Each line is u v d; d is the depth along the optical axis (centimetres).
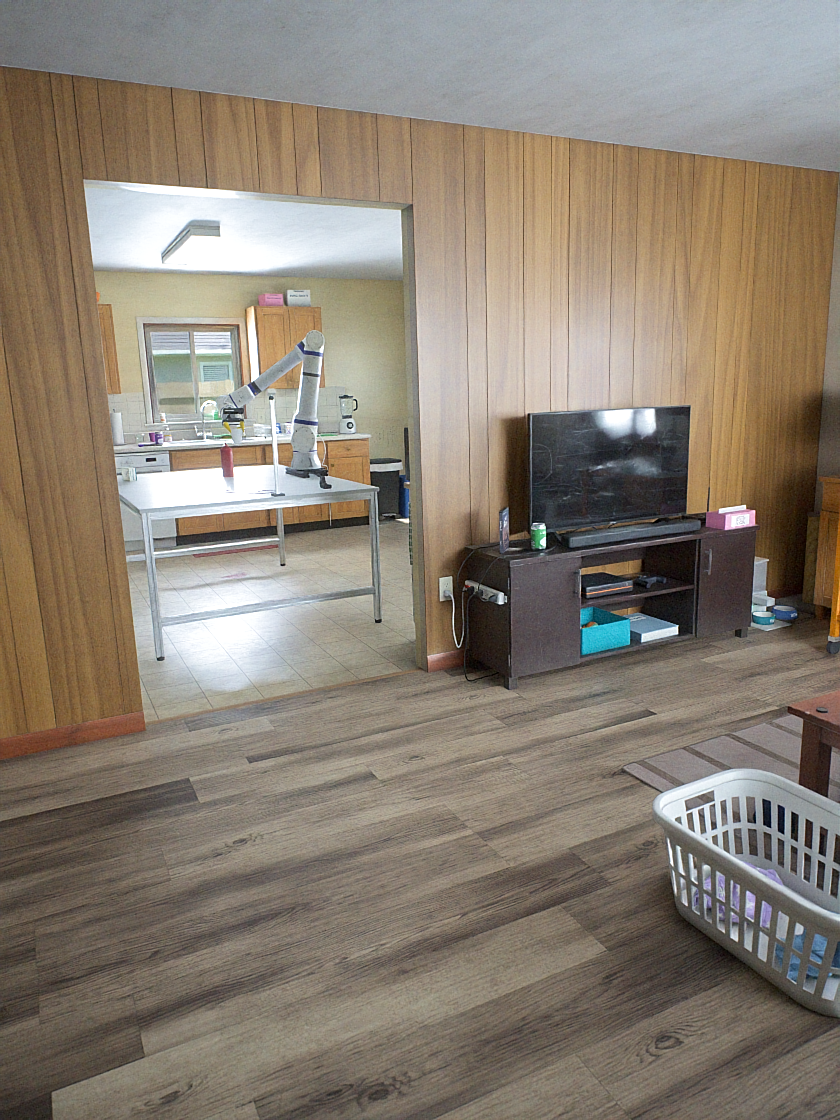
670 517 434.0
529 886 217.3
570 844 236.5
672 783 269.4
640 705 336.0
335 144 319.8
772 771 275.4
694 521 391.8
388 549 679.9
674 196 397.4
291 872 227.2
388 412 851.3
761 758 285.0
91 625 311.4
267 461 741.2
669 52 275.0
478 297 359.8
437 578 376.3
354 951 194.4
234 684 375.7
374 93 304.1
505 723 322.5
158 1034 171.1
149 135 290.0
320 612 493.2
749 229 422.5
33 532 296.4
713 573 398.1
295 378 767.3
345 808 261.0
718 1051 162.1
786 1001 174.5
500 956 191.1
